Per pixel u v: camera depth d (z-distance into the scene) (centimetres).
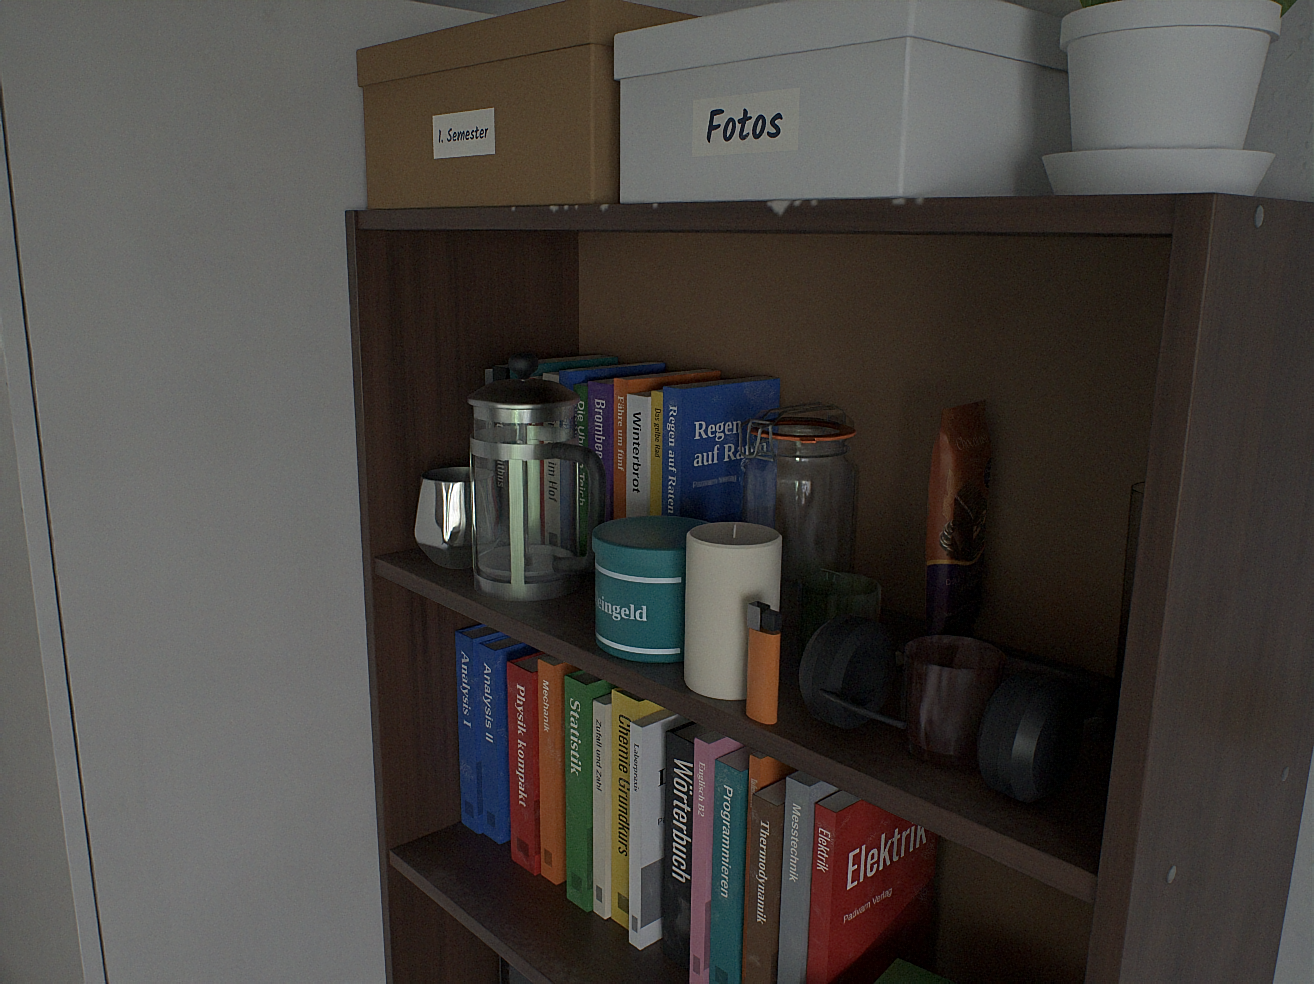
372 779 119.0
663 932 101.3
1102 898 55.8
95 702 97.8
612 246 117.3
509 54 83.6
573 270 121.7
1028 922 91.0
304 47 100.0
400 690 116.1
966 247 86.2
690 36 69.2
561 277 120.7
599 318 120.7
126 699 99.6
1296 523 62.0
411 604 115.2
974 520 84.3
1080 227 52.0
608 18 77.4
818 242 96.9
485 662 116.4
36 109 86.5
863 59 60.3
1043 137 68.3
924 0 57.7
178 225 95.4
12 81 85.0
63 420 91.9
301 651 110.6
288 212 101.8
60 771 96.9
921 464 92.3
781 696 78.3
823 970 86.5
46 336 89.9
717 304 107.1
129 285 93.6
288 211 101.8
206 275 97.8
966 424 82.8
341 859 118.1
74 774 97.8
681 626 83.7
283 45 98.7
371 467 109.2
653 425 97.2
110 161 90.8
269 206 100.5
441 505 104.2
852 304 95.2
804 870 85.6
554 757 109.3
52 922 109.1
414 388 110.9
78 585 95.1
